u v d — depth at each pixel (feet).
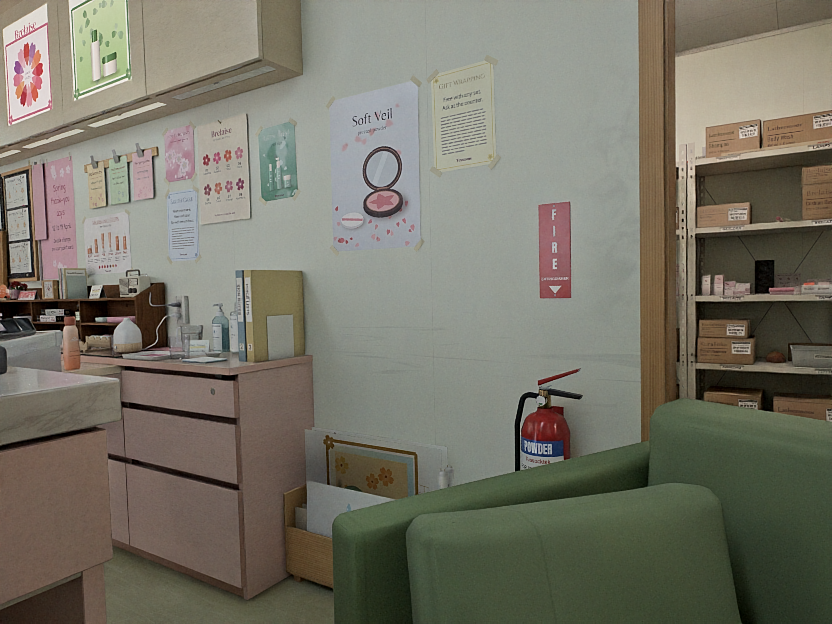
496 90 5.468
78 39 8.167
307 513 6.508
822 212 10.203
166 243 8.384
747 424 2.987
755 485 2.837
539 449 4.890
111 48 7.739
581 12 5.001
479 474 5.791
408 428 6.232
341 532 2.614
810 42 11.347
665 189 4.707
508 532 2.362
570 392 4.954
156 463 6.788
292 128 6.908
